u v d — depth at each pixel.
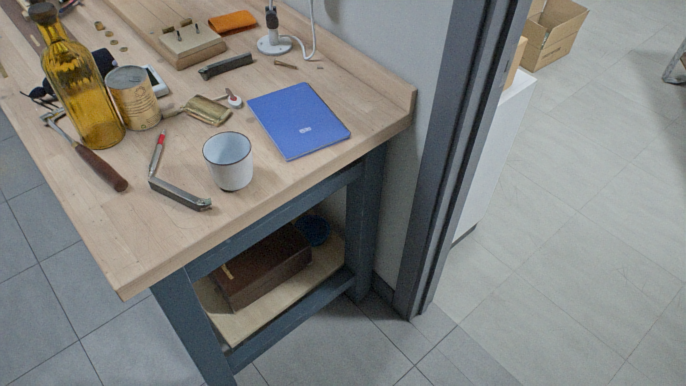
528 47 2.563
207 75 1.111
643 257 1.835
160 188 0.870
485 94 0.938
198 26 1.192
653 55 2.755
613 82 2.577
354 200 1.285
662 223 1.946
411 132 1.107
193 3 1.358
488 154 1.475
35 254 1.806
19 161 2.126
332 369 1.536
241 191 0.895
